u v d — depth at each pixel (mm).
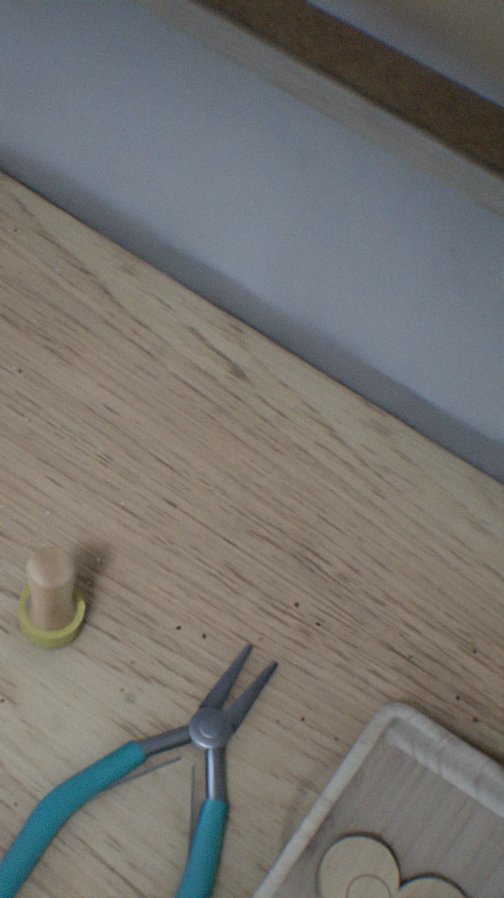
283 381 589
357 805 526
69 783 521
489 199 459
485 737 540
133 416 583
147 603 556
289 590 559
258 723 541
